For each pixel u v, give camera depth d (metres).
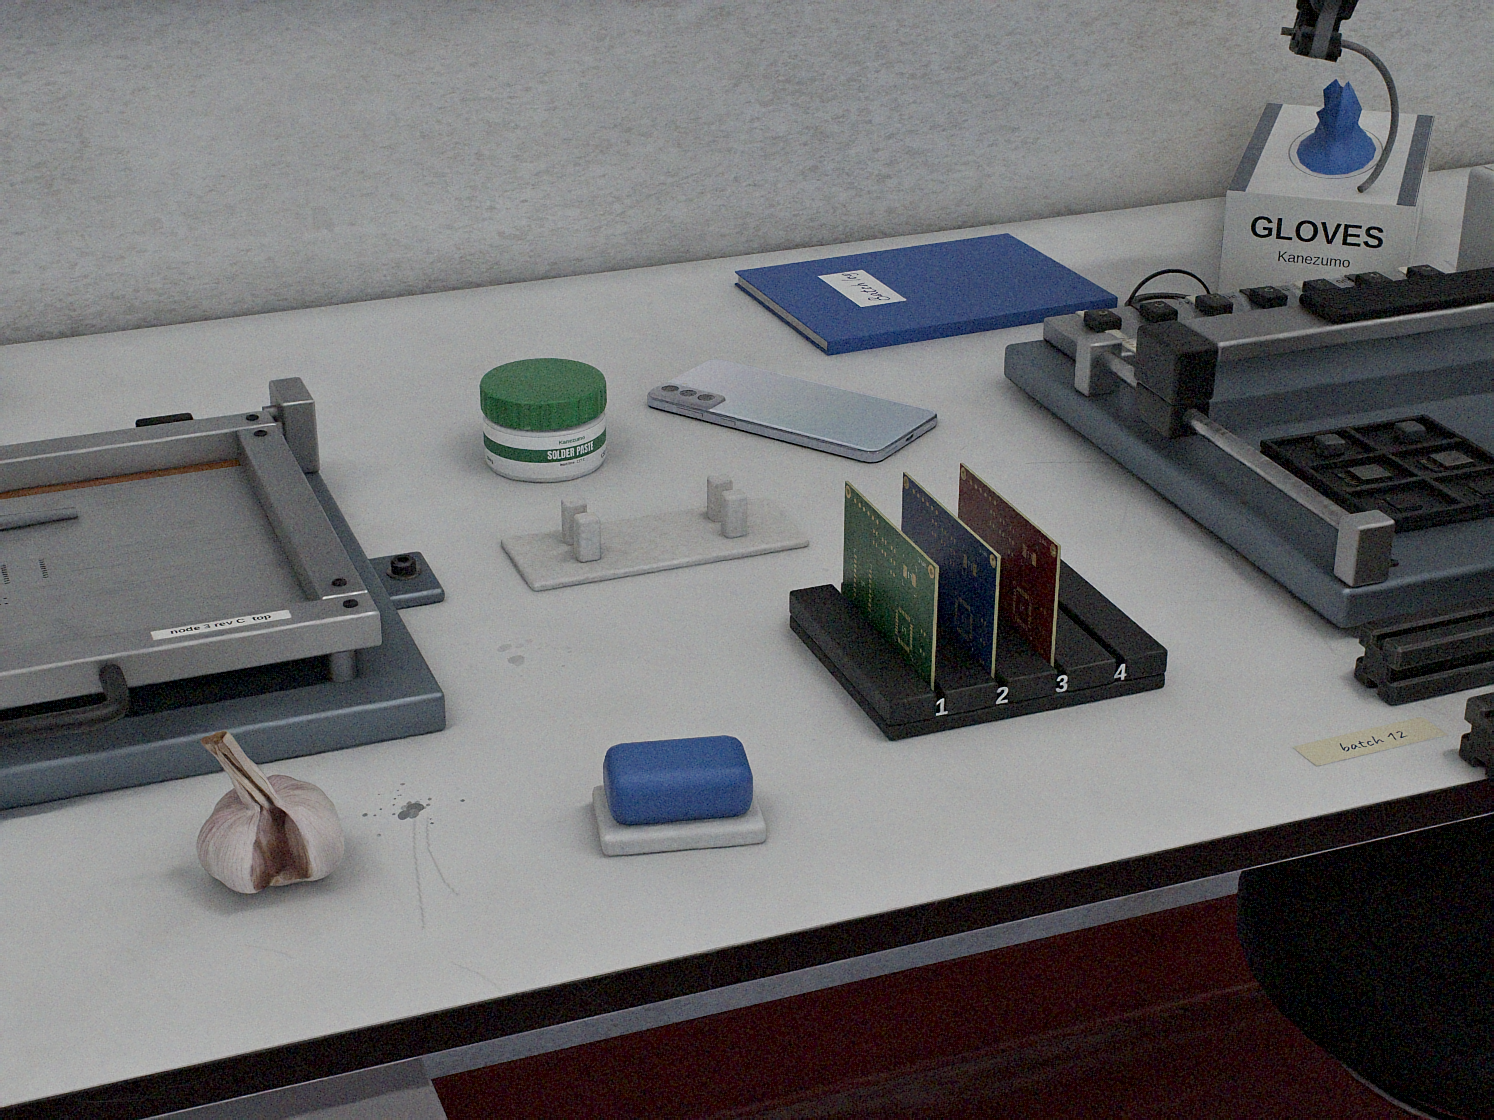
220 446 1.248
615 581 1.207
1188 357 1.253
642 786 0.969
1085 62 1.716
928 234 1.716
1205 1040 2.090
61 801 1.015
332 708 1.047
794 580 1.208
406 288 1.600
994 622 1.066
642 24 1.584
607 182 1.621
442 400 1.428
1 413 1.409
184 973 0.903
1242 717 1.081
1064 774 1.036
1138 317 1.436
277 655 1.048
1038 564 1.083
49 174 1.484
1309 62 1.784
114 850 0.981
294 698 1.055
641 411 1.412
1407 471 1.242
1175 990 2.129
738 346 1.510
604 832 0.975
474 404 1.422
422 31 1.532
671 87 1.609
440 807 1.011
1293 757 1.049
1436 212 1.764
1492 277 1.333
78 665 1.016
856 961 1.984
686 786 0.972
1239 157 1.796
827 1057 2.012
